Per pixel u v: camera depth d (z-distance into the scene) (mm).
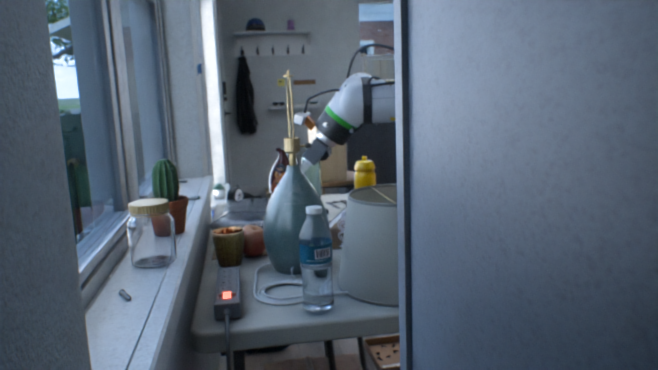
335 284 1198
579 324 258
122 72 1149
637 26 208
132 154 1195
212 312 1073
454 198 401
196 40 2062
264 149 5910
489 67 332
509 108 311
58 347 402
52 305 396
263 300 1109
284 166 2032
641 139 210
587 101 241
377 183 5333
